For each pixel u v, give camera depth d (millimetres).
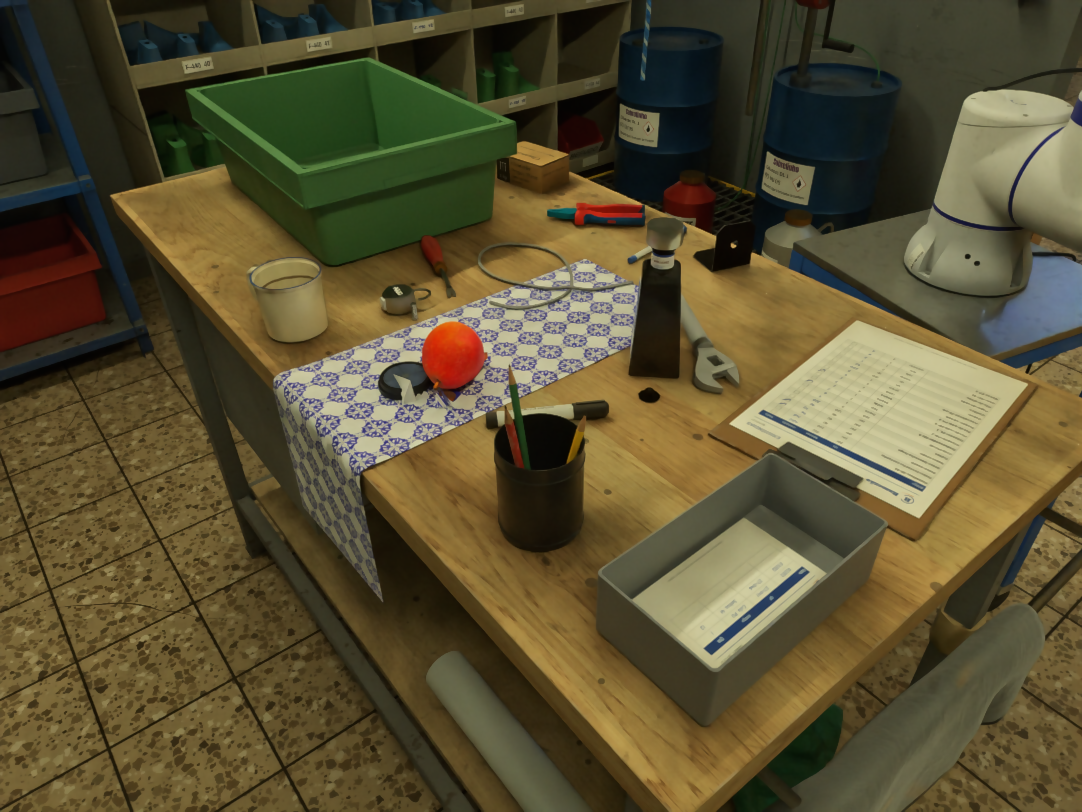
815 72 2704
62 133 2216
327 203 1090
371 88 1529
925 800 1439
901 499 769
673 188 2790
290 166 1071
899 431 852
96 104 2720
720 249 1133
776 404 892
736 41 3151
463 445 849
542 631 657
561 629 658
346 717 1584
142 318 2598
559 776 1198
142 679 1659
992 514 758
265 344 1014
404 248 1229
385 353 992
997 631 747
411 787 1469
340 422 878
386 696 1407
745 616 650
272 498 1785
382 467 822
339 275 1161
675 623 645
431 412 893
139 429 2329
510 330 1031
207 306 1111
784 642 615
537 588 693
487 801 1237
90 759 1520
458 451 841
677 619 648
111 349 2676
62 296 2467
